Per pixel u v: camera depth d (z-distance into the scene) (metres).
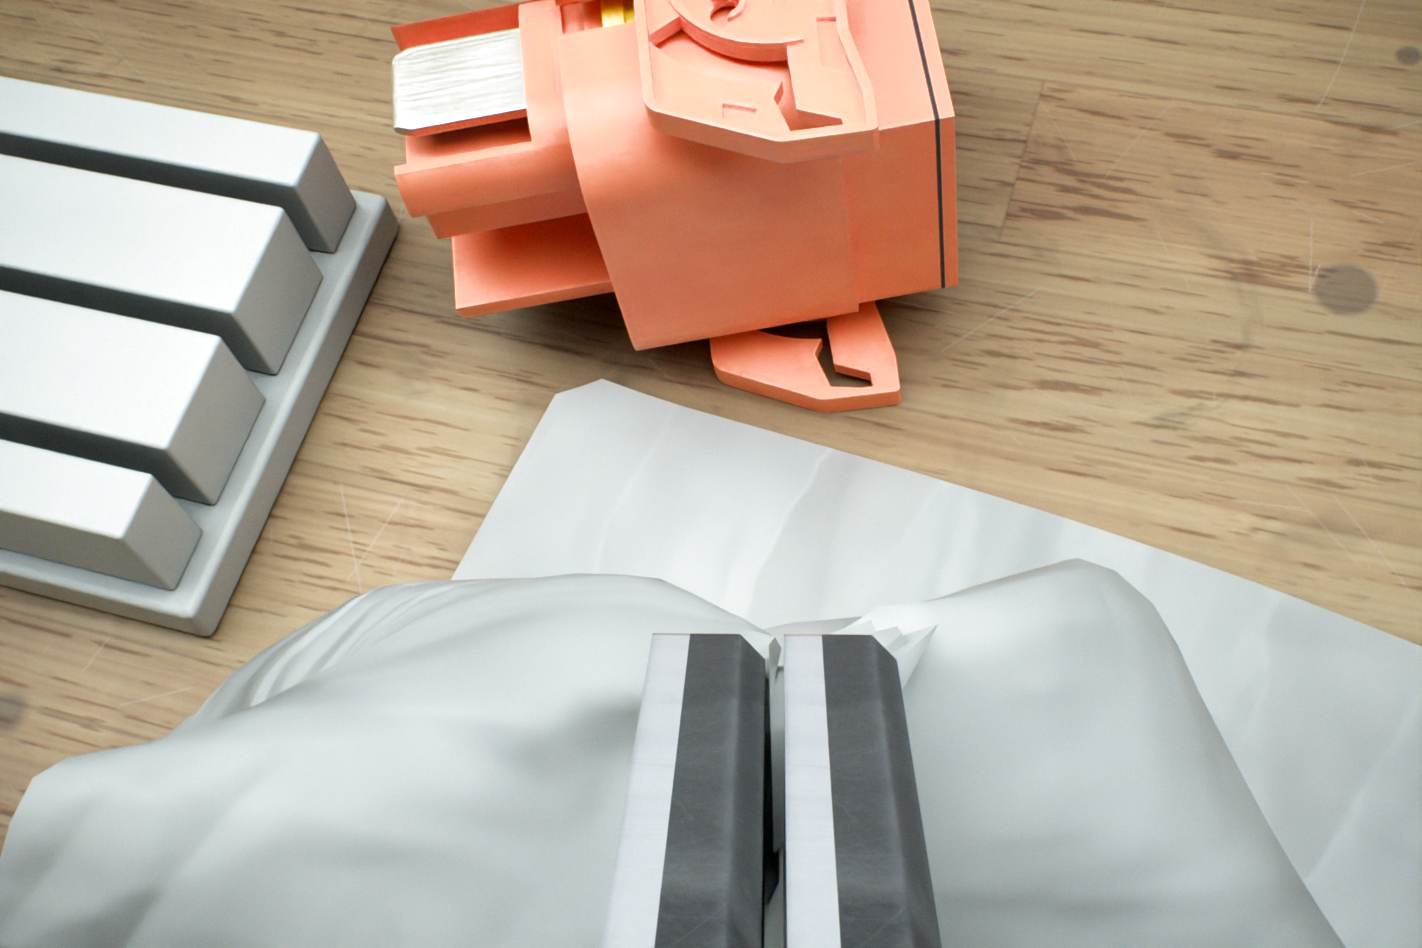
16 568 0.341
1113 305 0.347
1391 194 0.350
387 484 0.351
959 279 0.355
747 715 0.128
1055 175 0.363
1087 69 0.374
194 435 0.328
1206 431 0.331
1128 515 0.326
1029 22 0.382
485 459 0.351
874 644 0.138
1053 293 0.350
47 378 0.330
